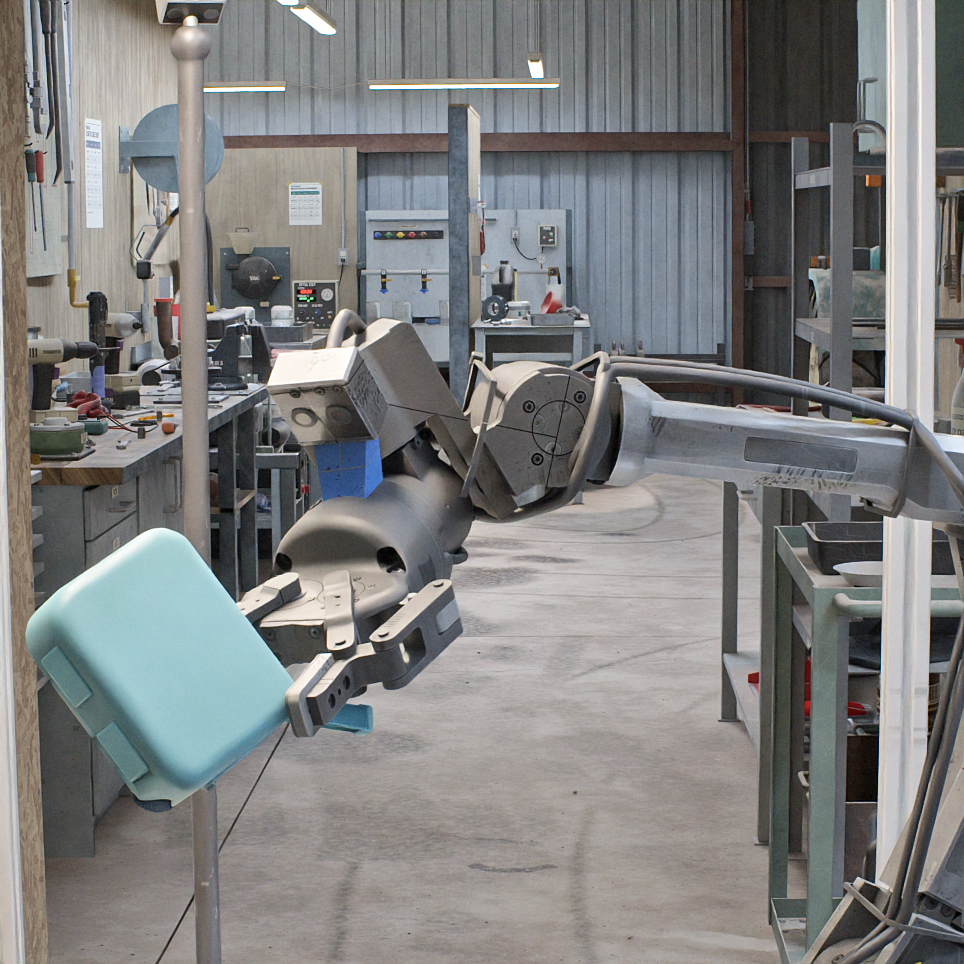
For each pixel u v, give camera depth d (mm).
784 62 15759
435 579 1118
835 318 4430
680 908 4968
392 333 1149
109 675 961
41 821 3334
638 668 7651
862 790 5259
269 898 5062
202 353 1616
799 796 5369
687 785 6060
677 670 7610
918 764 1648
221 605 1002
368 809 5837
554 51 15649
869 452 1213
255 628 1074
